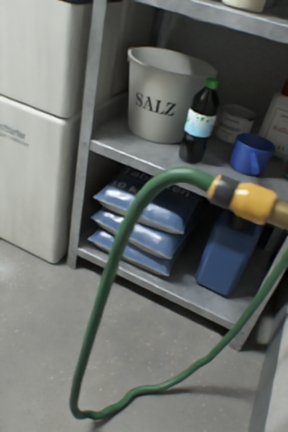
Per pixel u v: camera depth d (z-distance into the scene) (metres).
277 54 1.103
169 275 1.140
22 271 1.161
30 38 0.849
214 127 1.187
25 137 0.993
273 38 0.680
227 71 1.183
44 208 1.090
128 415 0.873
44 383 0.895
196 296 1.092
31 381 0.893
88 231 1.232
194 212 1.170
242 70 1.163
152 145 0.995
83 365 0.600
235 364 1.040
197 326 1.120
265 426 0.768
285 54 1.095
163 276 1.132
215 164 0.976
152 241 1.044
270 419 0.754
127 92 1.187
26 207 1.120
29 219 1.140
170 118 0.963
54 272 1.183
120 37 1.004
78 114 0.971
